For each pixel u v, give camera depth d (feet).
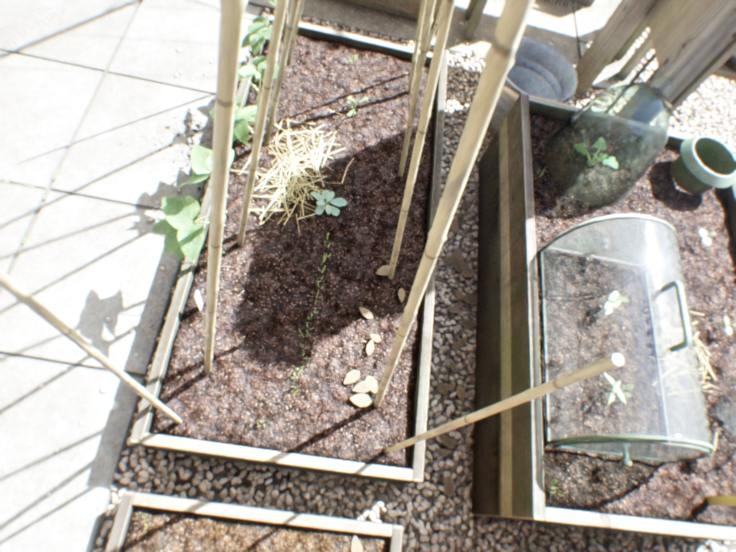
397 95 4.971
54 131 4.568
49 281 3.978
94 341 3.848
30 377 3.659
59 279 4.000
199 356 3.531
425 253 1.456
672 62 4.162
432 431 2.424
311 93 4.750
